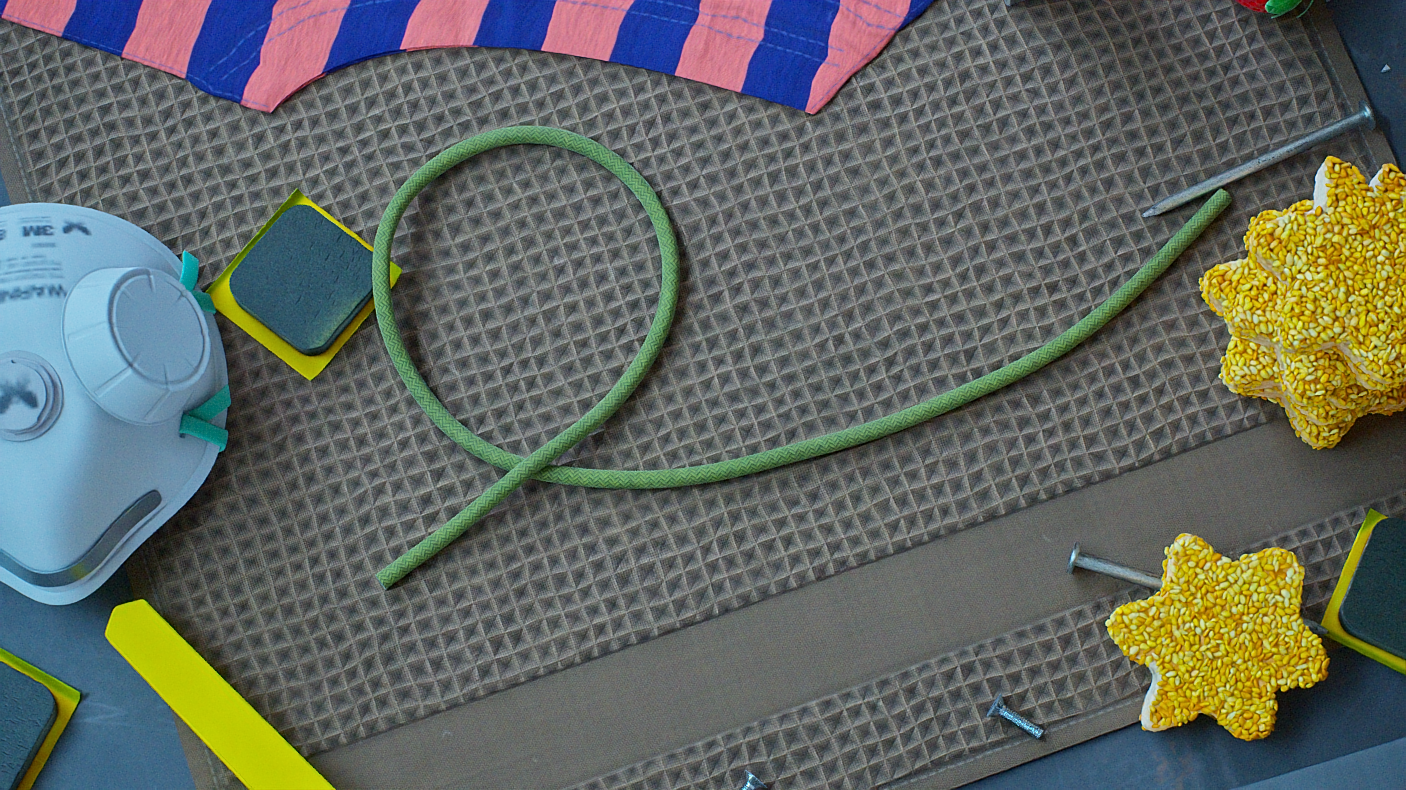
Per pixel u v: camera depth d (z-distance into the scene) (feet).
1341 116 3.373
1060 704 3.198
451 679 3.205
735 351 3.300
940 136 3.366
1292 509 3.254
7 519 3.125
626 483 3.245
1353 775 3.181
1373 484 3.261
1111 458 3.269
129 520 3.184
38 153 3.360
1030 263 3.327
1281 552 3.157
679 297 3.316
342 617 3.222
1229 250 3.331
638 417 3.280
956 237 3.334
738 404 3.284
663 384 3.290
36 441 3.116
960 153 3.360
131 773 3.186
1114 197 3.347
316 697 3.199
